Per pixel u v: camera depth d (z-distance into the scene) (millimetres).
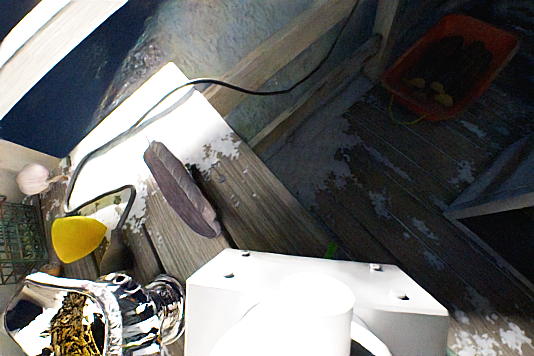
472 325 664
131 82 752
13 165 317
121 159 295
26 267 273
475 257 729
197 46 725
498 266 699
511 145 749
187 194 204
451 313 695
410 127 966
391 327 70
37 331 124
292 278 52
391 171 921
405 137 956
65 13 221
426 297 77
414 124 965
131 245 239
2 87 225
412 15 856
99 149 313
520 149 649
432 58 954
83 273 244
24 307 124
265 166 228
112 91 780
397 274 99
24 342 117
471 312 678
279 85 876
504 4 1053
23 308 124
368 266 108
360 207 905
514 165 596
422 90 951
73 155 334
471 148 861
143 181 269
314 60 890
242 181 229
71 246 212
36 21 232
